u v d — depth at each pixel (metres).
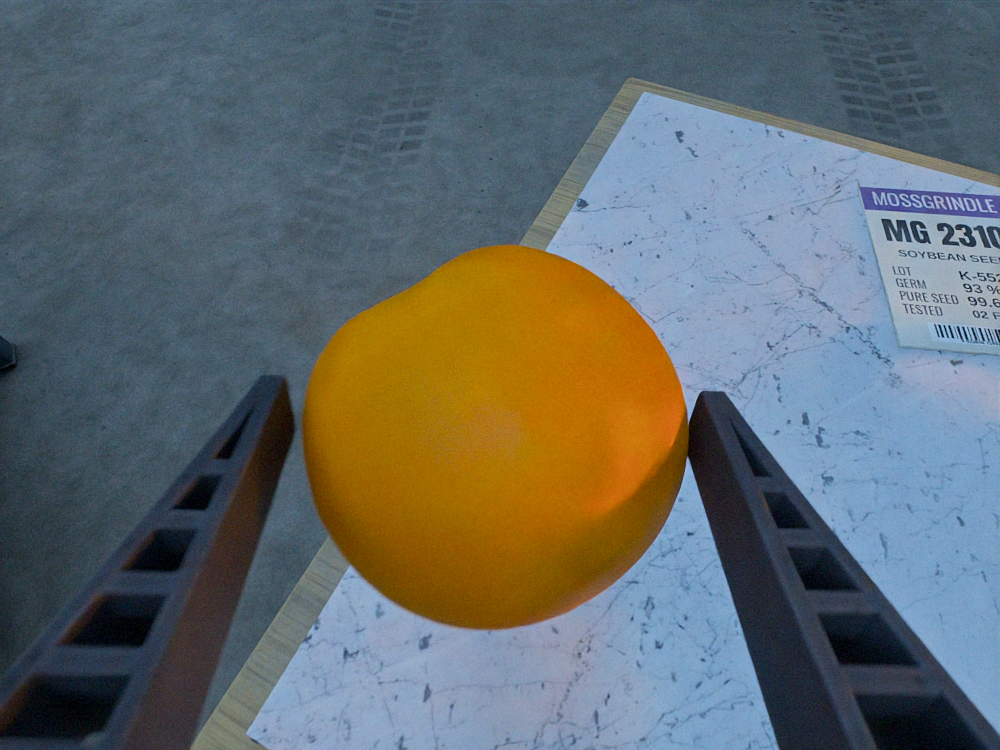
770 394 0.389
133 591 0.072
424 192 1.710
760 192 0.484
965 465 0.361
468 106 1.907
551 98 1.918
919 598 0.323
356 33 2.135
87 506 1.251
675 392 0.102
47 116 1.932
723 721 0.296
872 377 0.393
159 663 0.066
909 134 1.788
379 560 0.097
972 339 0.404
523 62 2.022
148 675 0.064
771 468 0.092
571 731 0.295
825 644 0.070
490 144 1.810
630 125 0.530
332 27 2.159
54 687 0.067
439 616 0.100
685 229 0.465
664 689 0.303
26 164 1.813
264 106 1.932
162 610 0.070
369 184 1.732
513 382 0.087
